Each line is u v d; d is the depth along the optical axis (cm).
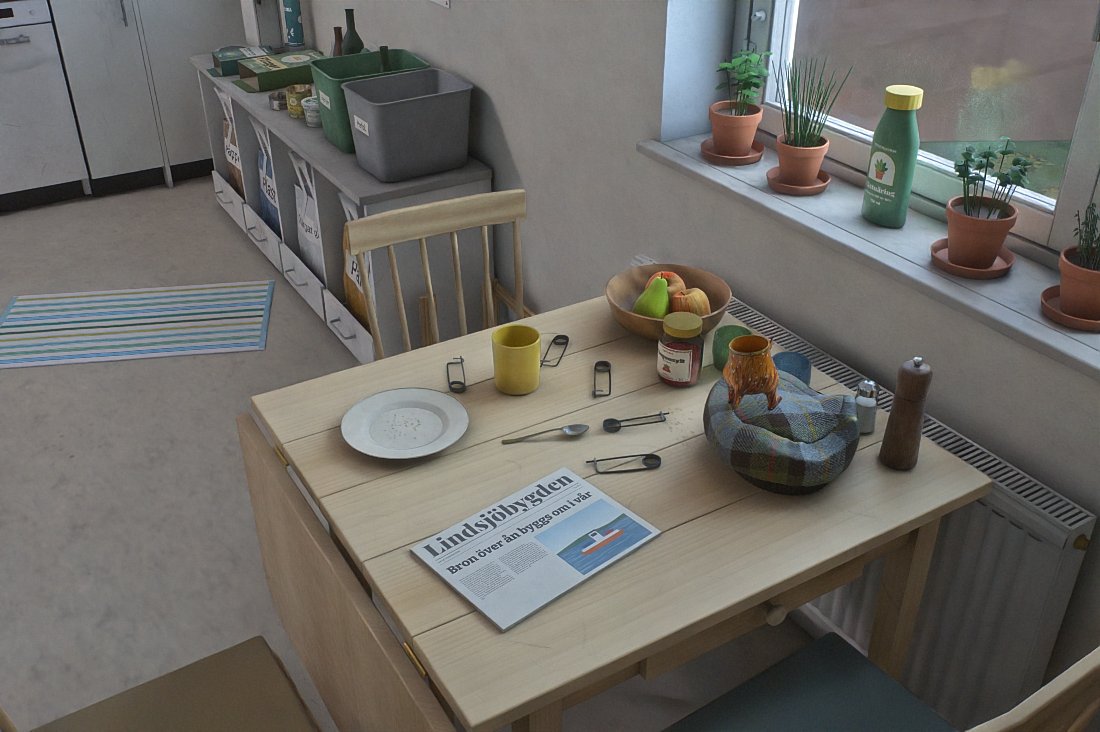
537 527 146.1
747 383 150.0
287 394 176.9
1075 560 159.3
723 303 192.8
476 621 131.5
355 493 153.8
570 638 129.0
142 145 444.0
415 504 151.5
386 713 138.9
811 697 157.9
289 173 360.3
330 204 327.1
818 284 199.4
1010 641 169.8
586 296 277.1
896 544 160.1
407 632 130.3
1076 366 151.0
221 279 381.5
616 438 165.5
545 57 262.4
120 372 326.1
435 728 121.0
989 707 177.8
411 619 131.9
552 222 282.1
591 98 249.4
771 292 211.8
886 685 159.8
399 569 139.7
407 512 150.0
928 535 161.5
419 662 129.1
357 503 151.8
